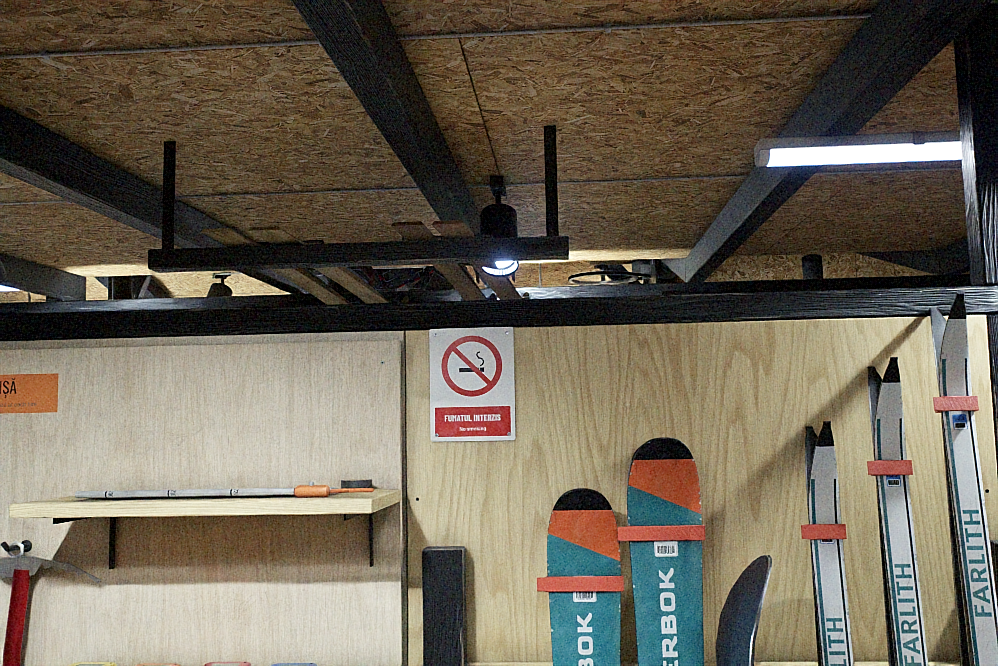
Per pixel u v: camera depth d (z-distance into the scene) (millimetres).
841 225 3789
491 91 2123
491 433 1687
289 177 2848
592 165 2782
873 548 1625
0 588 1698
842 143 2084
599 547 1585
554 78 2048
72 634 1680
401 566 1654
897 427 1562
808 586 1626
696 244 4114
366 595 1650
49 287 4379
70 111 2200
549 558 1591
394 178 2887
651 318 1692
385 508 1663
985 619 1481
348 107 2213
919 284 4374
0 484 1717
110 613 1679
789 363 1667
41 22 1707
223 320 1747
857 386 1654
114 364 1724
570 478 1673
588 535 1584
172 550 1682
